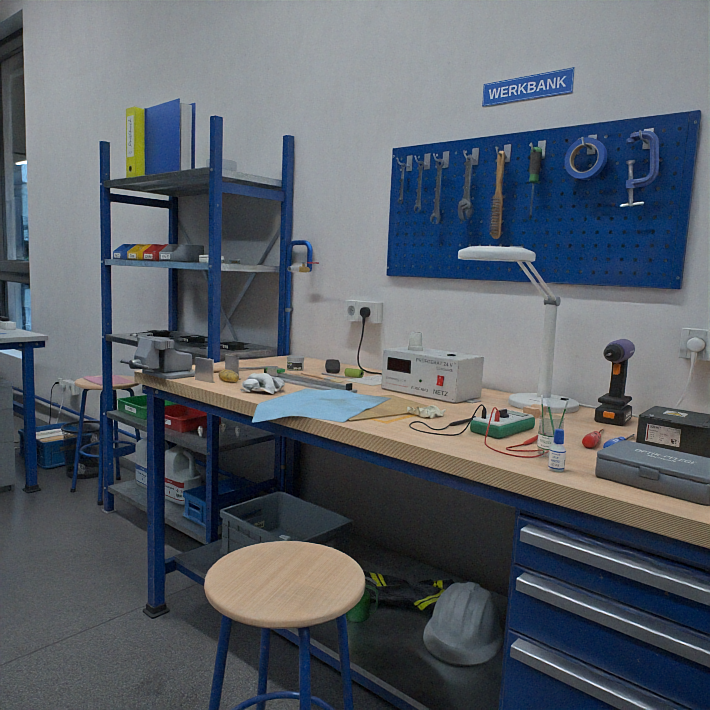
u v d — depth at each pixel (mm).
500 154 1879
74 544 2692
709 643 982
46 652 1943
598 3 1720
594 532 1116
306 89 2492
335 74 2384
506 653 1236
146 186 2927
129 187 2917
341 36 2349
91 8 3594
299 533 2361
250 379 1813
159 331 2933
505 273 1949
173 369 2010
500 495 1223
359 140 2329
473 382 1832
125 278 3563
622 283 1715
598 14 1722
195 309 3122
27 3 4163
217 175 2282
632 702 1042
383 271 2299
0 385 3152
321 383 1923
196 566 2136
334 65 2384
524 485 1158
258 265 2527
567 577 1138
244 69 2735
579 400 1841
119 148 3500
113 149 3545
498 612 1925
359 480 2459
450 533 2187
